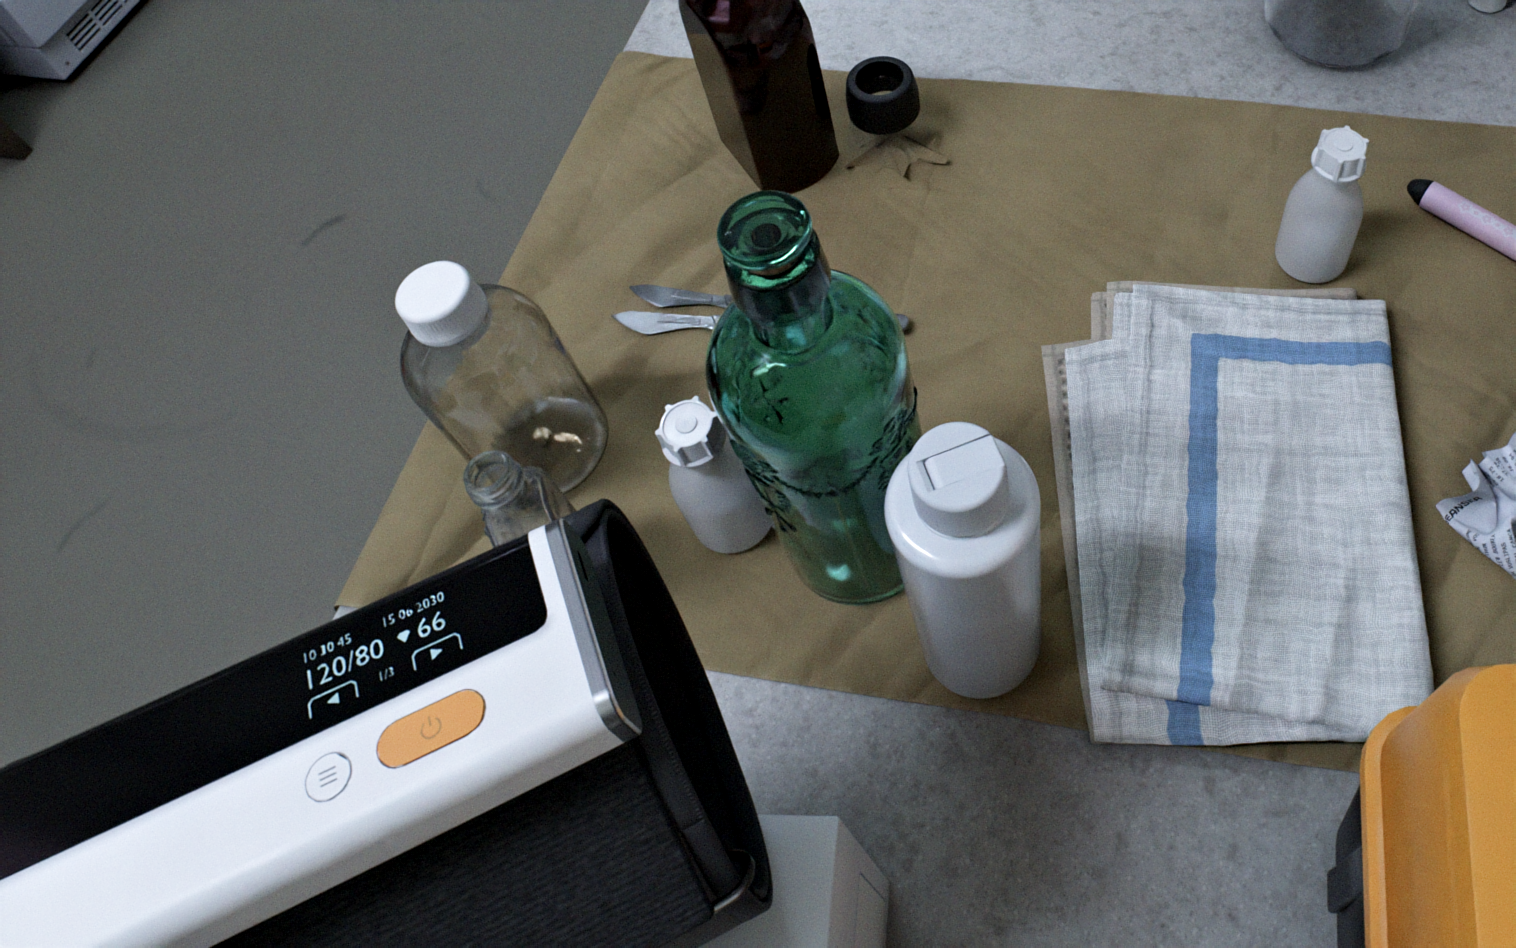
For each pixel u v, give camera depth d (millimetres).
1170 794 426
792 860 303
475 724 208
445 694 212
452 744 206
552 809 226
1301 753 433
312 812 198
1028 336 563
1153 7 723
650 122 668
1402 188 618
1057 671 457
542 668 215
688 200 627
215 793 200
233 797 200
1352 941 357
